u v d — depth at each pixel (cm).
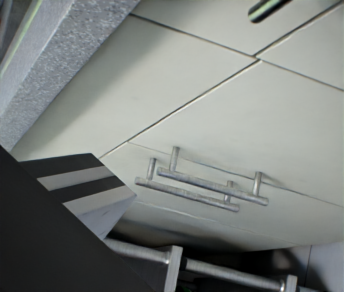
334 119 75.3
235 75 69.7
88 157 14.8
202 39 63.0
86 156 14.8
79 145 108.9
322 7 52.3
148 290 8.6
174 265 151.7
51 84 70.2
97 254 8.5
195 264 155.2
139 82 76.7
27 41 76.5
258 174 102.5
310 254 180.9
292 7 53.4
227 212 136.2
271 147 90.0
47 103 76.8
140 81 76.4
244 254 216.1
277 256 196.8
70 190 12.6
